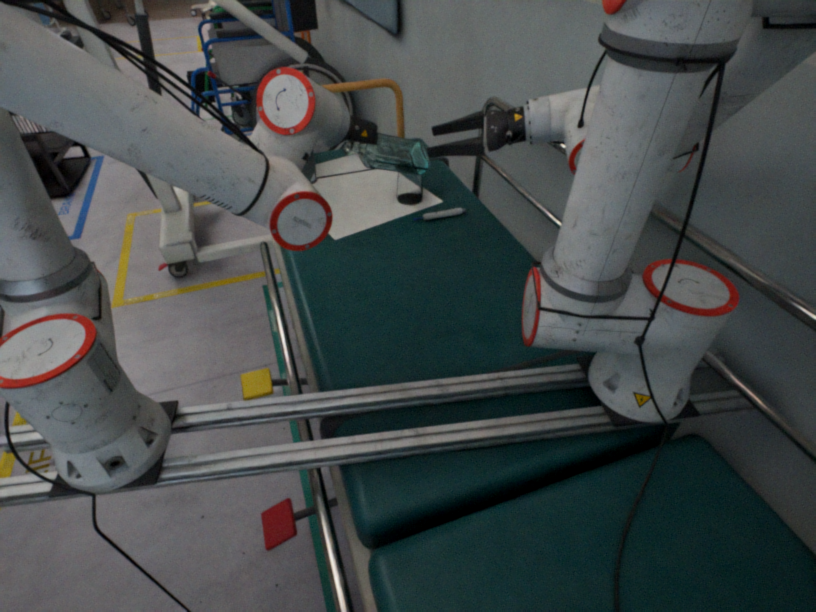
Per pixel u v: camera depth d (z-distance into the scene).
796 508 0.762
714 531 0.618
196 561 1.164
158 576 1.139
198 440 1.418
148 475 0.642
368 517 0.637
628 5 0.379
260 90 0.580
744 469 0.839
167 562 1.163
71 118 0.392
